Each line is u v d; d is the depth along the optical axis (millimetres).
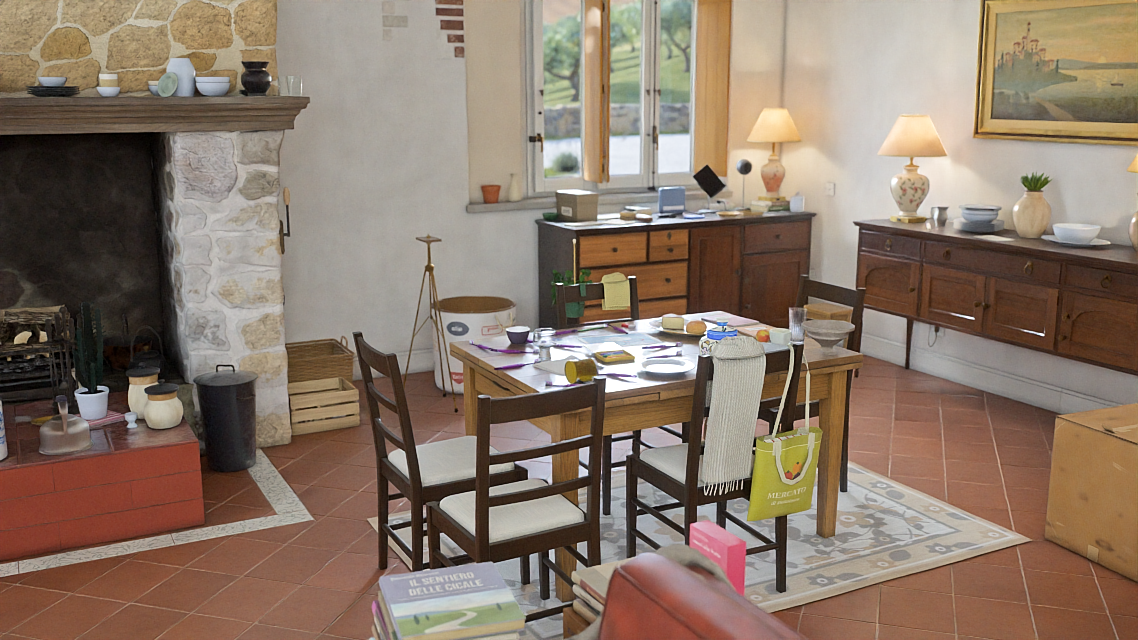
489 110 6921
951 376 6656
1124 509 3959
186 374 5244
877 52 6952
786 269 7440
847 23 7166
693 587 1903
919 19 6614
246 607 3761
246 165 5046
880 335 7186
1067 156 5797
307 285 6458
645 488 4850
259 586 3919
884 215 7043
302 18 6160
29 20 4742
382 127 6493
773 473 3652
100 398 4597
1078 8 5603
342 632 3586
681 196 7353
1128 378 5610
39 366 4961
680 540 4290
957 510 4589
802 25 7560
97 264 5594
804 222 7429
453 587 2555
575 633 2798
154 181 5558
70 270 5541
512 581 3935
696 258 7064
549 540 3299
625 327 4619
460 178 6786
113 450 4263
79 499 4226
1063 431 4190
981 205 6129
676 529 3717
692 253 7042
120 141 5497
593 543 3367
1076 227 5618
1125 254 5217
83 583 3945
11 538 4136
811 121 7577
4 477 4085
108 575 4011
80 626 3630
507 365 3941
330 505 4681
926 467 5138
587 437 3255
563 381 3769
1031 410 6044
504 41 6882
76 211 5506
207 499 4752
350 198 6482
